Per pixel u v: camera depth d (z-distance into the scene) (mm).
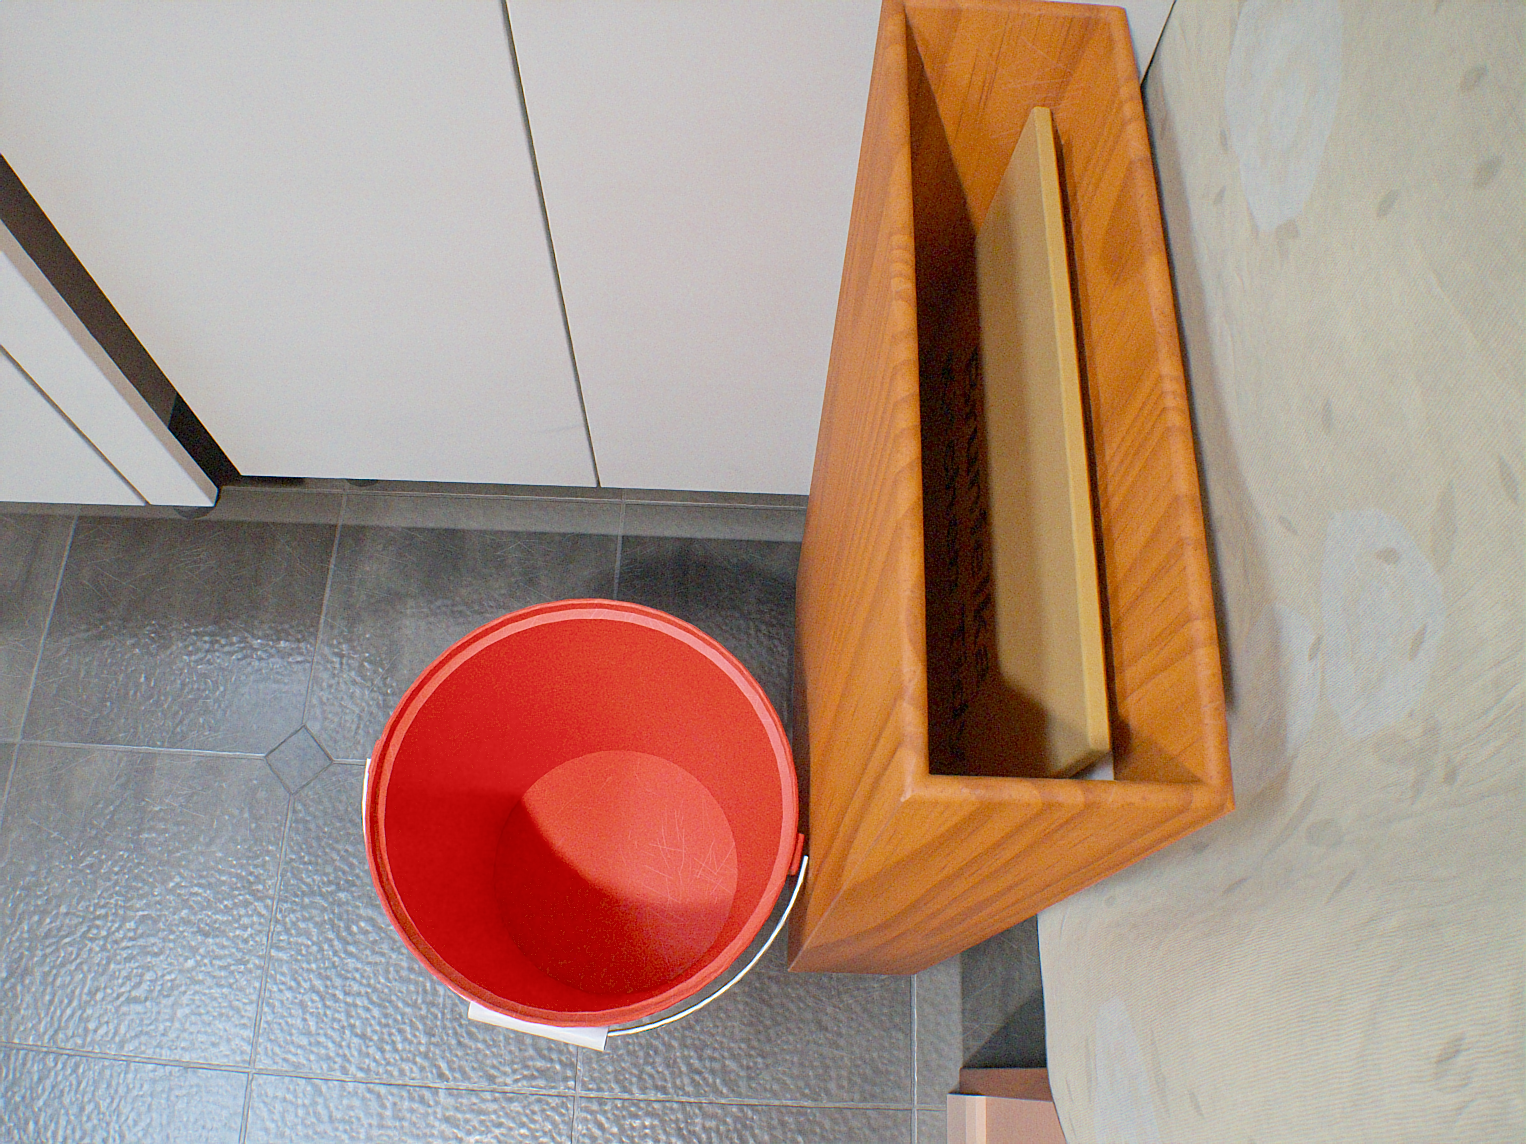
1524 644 306
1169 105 512
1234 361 449
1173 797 357
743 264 686
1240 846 435
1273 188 406
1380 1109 267
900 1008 951
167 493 909
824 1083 929
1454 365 312
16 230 726
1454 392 317
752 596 1087
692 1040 941
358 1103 918
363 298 729
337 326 758
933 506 668
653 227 659
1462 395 314
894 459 404
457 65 551
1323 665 428
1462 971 252
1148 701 417
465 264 695
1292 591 454
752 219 649
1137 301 443
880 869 473
